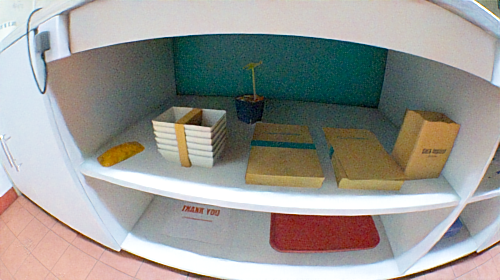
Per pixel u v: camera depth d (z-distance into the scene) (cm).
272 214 75.9
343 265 54.7
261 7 22.0
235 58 91.1
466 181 29.6
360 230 66.3
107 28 25.6
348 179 39.0
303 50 84.6
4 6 47.7
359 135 56.3
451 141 34.2
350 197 37.6
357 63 82.2
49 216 73.8
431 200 32.6
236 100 68.7
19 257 42.5
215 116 50.8
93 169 44.2
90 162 46.8
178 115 53.0
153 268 63.5
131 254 67.7
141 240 64.0
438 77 43.7
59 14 23.9
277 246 63.7
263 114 79.0
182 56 94.3
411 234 47.7
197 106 87.1
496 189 27.2
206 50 91.4
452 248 45.1
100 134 53.7
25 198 78.8
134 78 68.1
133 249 59.6
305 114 79.6
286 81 92.0
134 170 45.4
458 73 34.2
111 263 61.2
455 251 43.0
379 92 85.6
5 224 54.1
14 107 37.2
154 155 51.9
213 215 77.8
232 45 88.7
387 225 64.8
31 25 24.6
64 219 61.0
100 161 46.7
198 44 90.6
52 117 35.8
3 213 59.9
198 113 49.2
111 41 26.5
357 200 36.6
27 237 55.5
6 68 31.4
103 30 25.8
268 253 62.6
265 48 87.0
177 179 43.5
